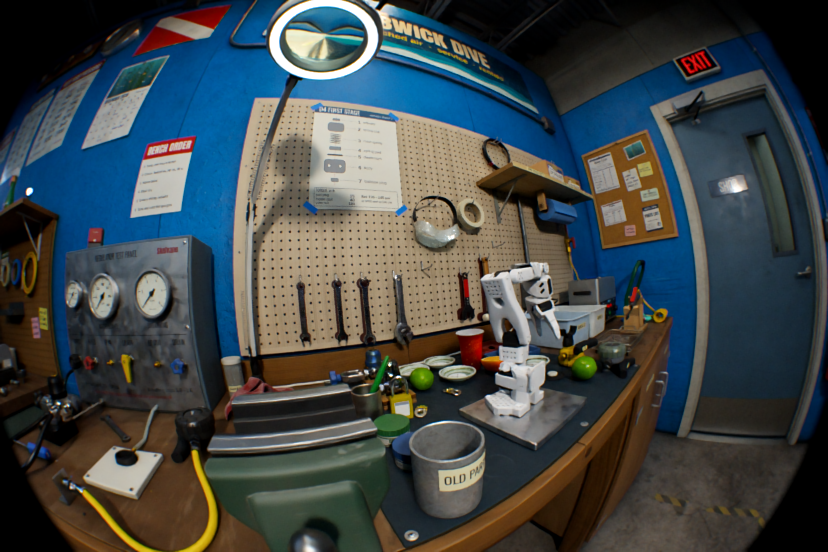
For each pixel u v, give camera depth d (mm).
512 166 771
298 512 80
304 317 613
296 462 96
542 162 939
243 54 575
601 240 1399
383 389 498
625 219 1212
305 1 168
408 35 925
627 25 659
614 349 426
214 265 561
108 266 281
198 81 501
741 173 405
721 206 600
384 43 854
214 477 70
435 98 948
